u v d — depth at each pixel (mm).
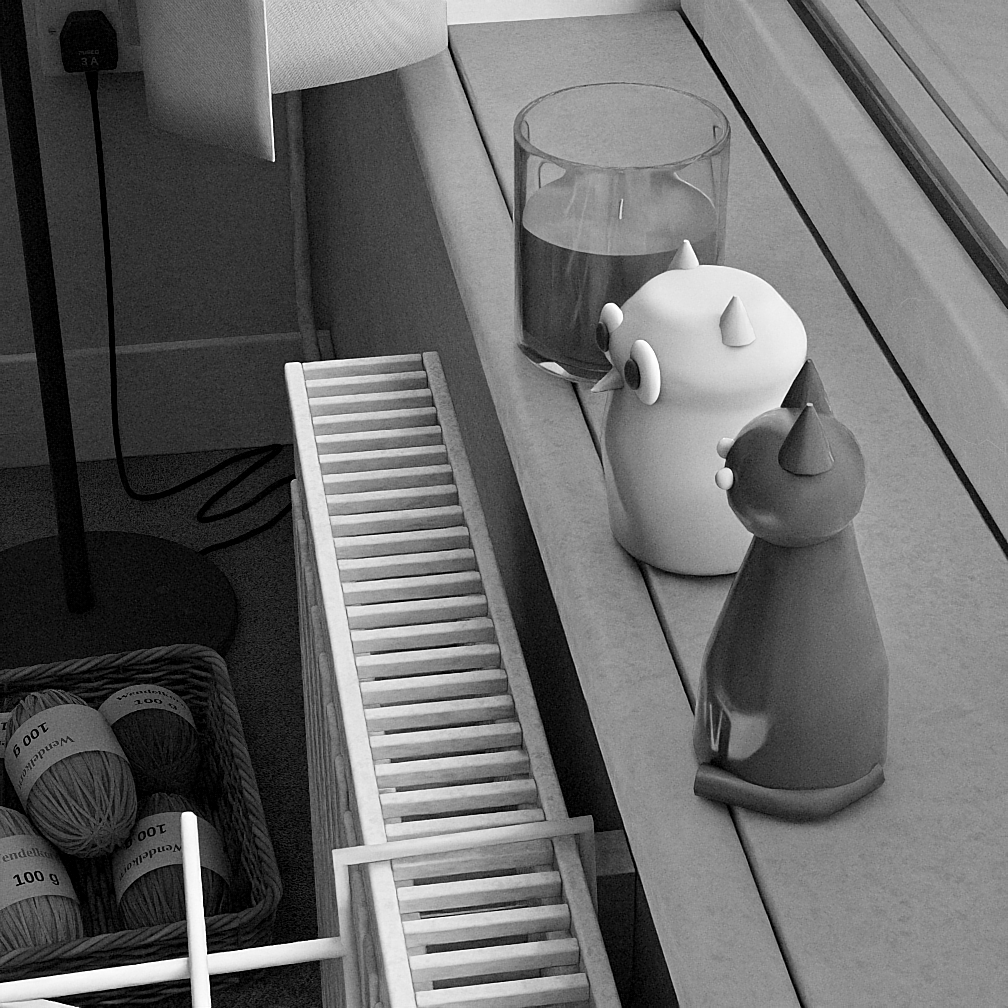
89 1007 1700
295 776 1926
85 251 2228
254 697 2015
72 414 2302
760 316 750
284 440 2354
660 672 748
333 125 2032
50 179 2185
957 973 635
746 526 655
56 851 1737
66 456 1985
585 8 1217
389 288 1648
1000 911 655
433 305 1381
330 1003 1145
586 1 1215
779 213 1023
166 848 1717
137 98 2156
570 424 875
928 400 874
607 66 1160
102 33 2058
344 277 2061
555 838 797
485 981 809
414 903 775
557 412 882
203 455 2343
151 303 2267
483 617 924
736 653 675
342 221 2027
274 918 1709
